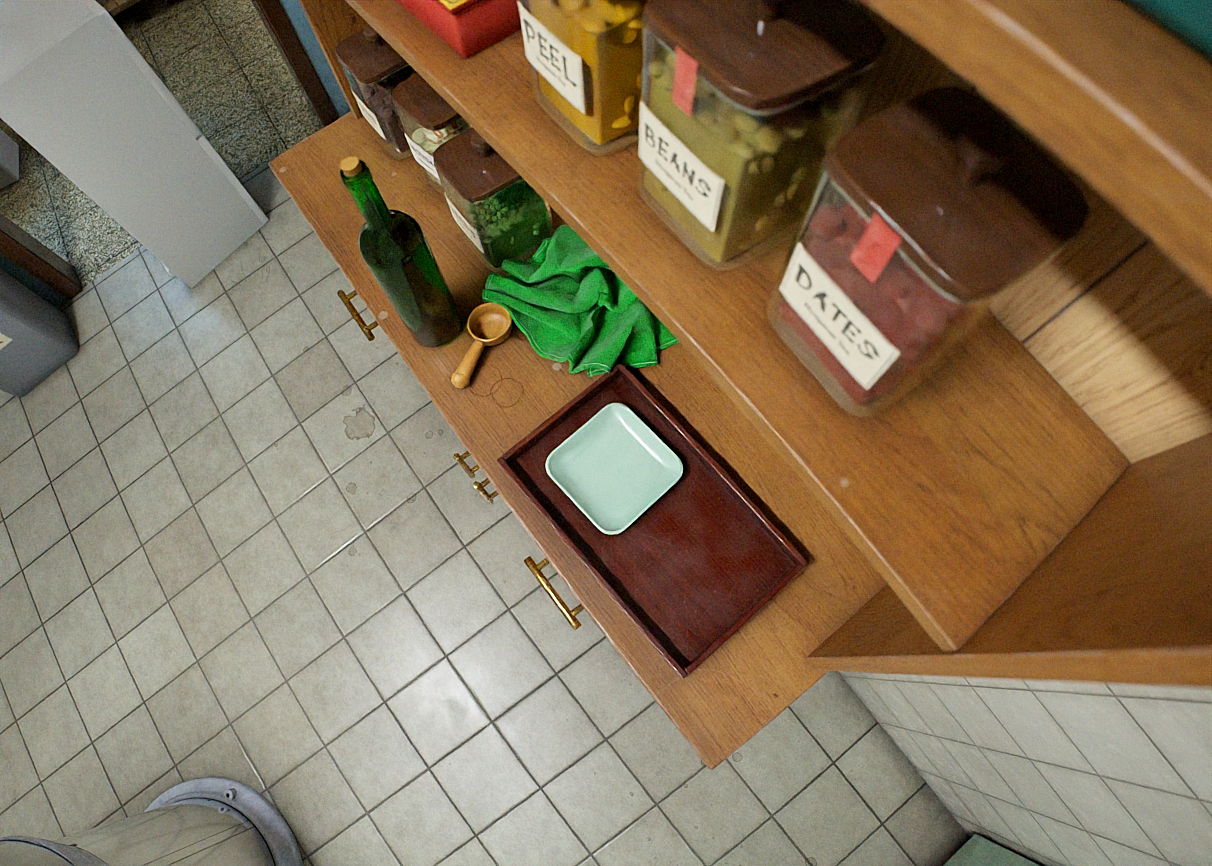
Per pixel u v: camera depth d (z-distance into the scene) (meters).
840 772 1.380
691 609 0.704
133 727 1.427
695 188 0.380
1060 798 0.812
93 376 1.716
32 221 1.906
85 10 1.121
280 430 1.646
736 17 0.304
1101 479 0.393
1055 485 0.393
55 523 1.585
